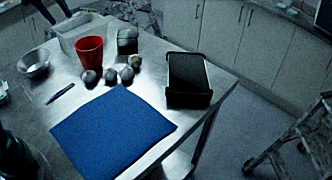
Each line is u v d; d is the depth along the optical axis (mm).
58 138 481
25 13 1554
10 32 1509
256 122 1675
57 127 507
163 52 812
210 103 616
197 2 1854
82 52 636
